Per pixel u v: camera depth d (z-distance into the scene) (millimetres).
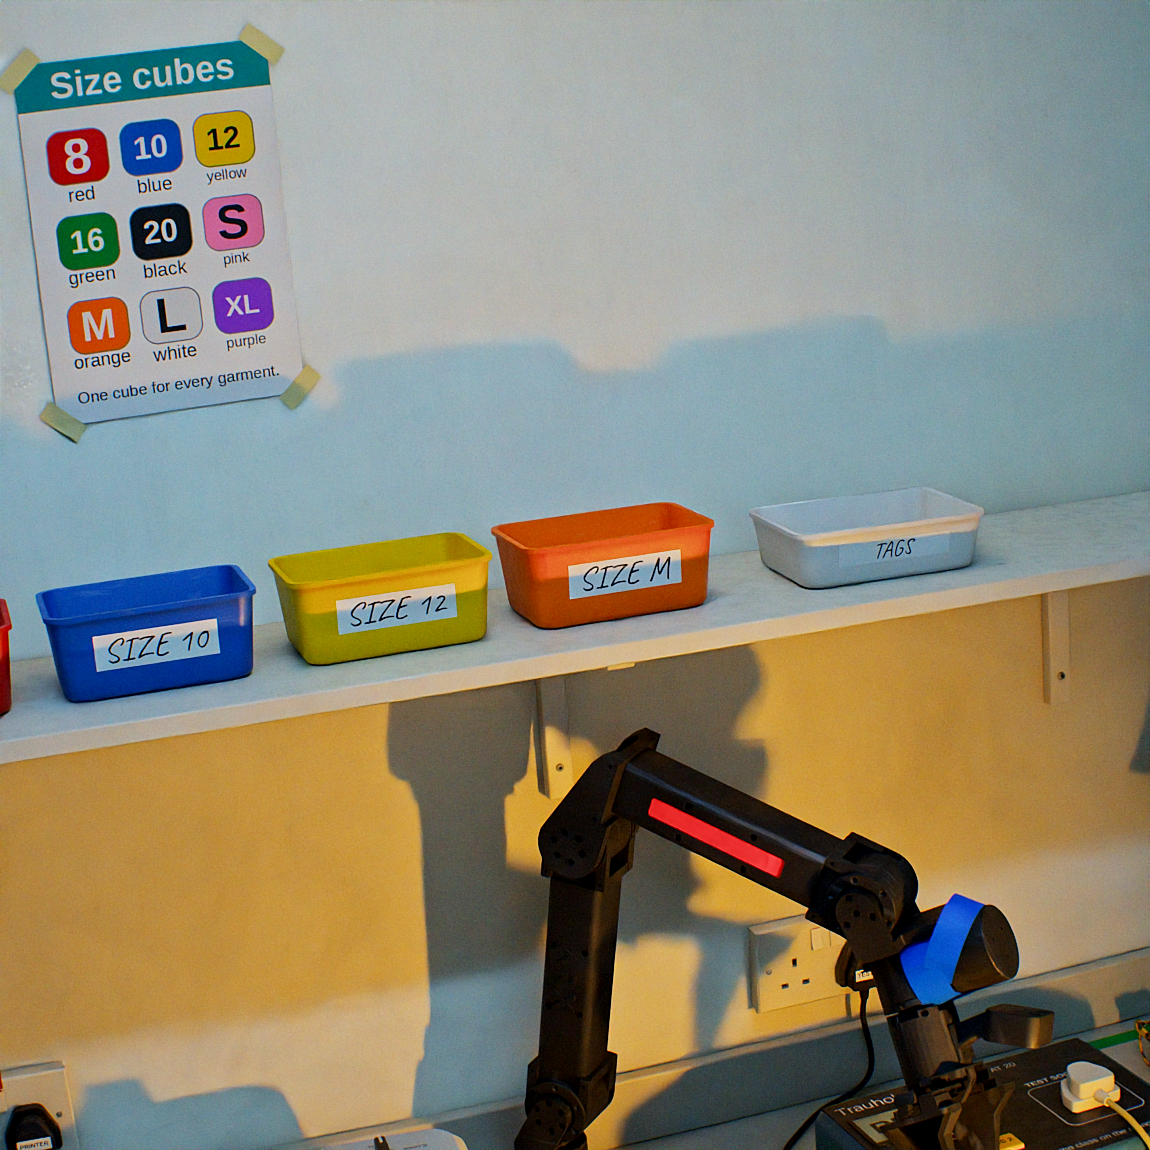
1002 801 2073
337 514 1803
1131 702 2101
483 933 1921
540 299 1824
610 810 1734
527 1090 1840
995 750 2059
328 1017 1888
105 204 1688
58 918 1790
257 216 1730
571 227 1821
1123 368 2025
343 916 1874
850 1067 2051
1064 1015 2123
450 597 1657
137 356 1720
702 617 1701
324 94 1731
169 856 1812
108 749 1777
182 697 1584
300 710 1571
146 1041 1837
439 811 1884
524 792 1907
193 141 1701
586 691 1908
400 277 1781
